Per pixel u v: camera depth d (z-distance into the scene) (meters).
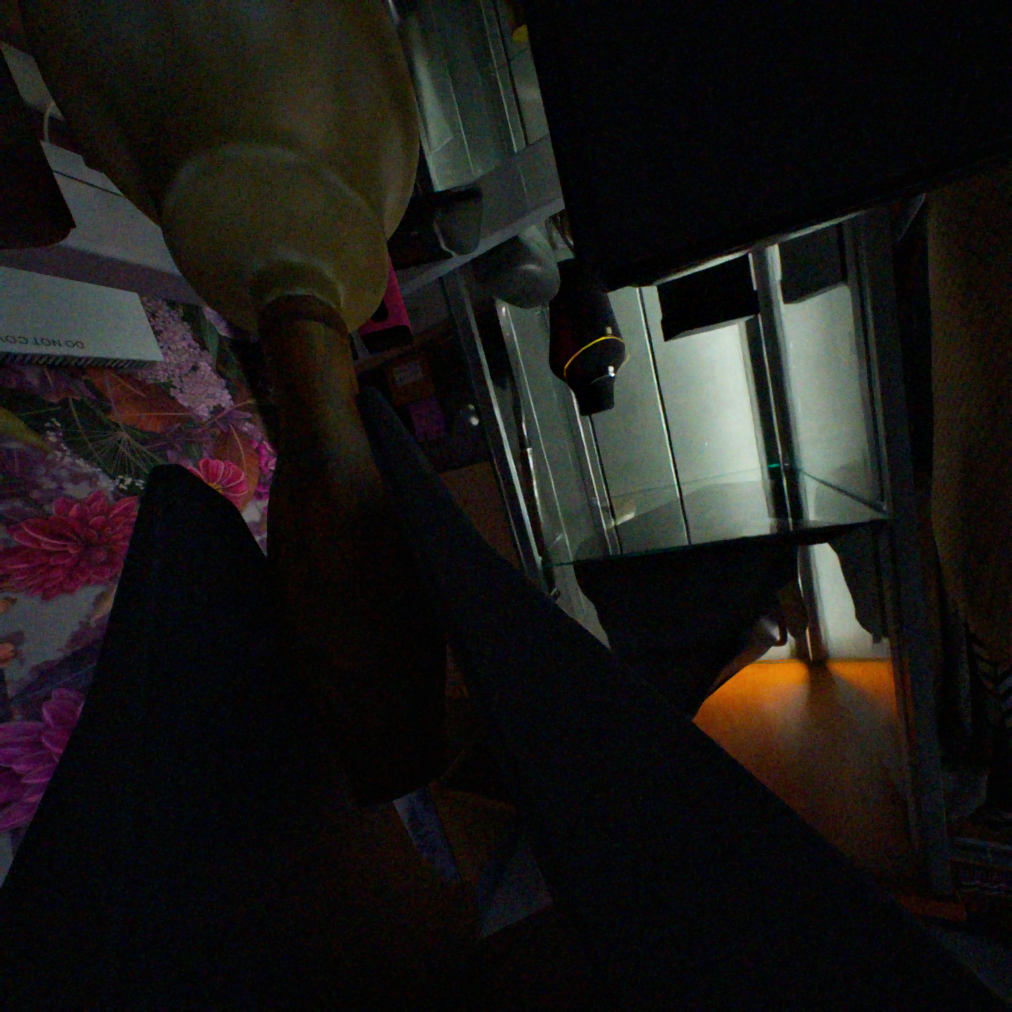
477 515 1.055
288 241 0.079
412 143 0.113
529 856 1.766
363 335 0.208
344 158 0.083
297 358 0.072
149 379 0.955
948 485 0.372
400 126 0.106
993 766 0.682
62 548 0.792
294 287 0.078
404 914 0.064
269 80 0.075
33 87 0.845
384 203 0.105
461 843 1.598
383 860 0.064
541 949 0.081
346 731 0.053
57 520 0.792
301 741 0.054
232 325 1.142
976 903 0.976
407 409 1.379
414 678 0.055
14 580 0.734
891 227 0.621
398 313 0.207
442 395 1.282
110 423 0.882
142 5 0.073
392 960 0.057
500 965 0.083
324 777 0.056
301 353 0.073
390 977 0.055
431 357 1.231
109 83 0.079
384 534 0.059
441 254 0.322
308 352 0.073
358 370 1.245
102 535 0.844
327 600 0.053
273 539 0.059
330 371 0.073
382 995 0.052
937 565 0.675
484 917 1.579
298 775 0.051
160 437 0.957
